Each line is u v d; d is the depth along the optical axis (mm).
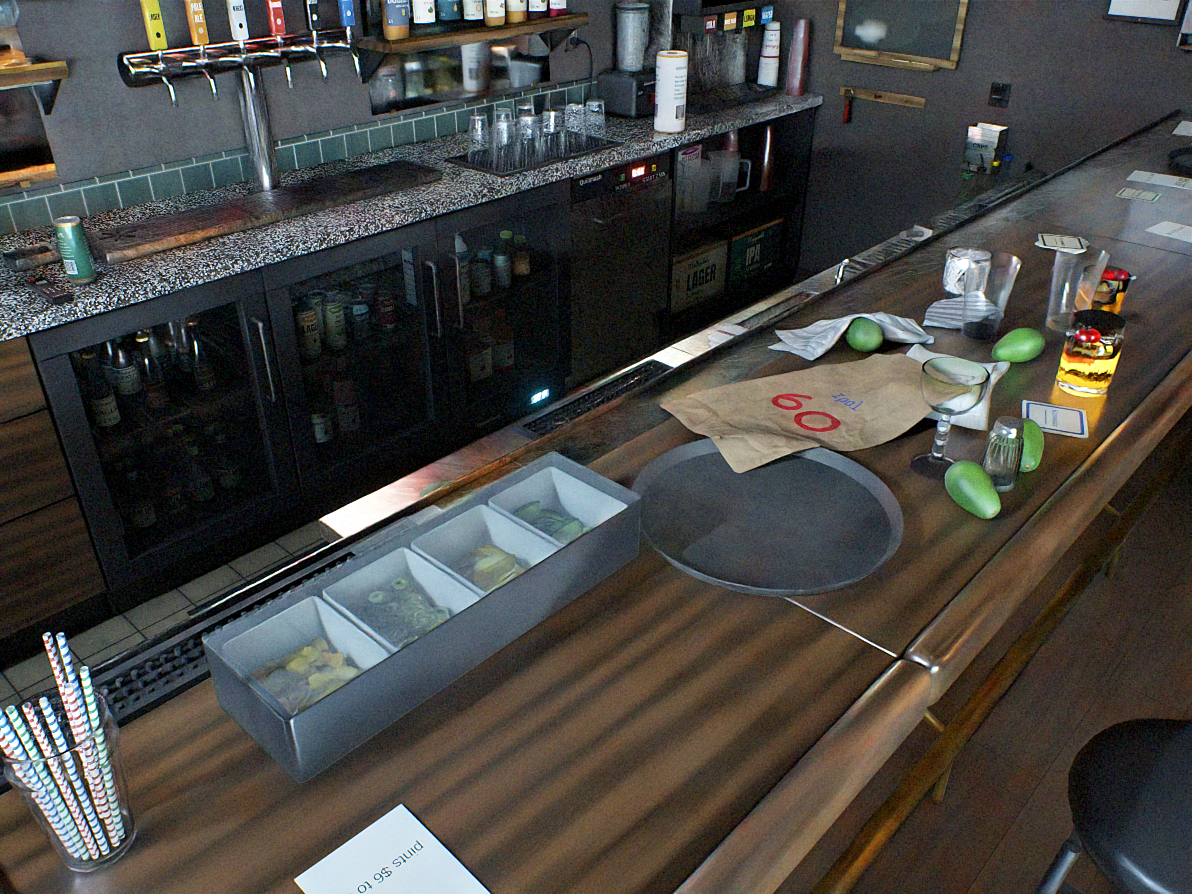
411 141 3597
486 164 3314
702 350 2358
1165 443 3548
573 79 4100
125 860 847
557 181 3335
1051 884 1327
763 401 1566
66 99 2717
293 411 2866
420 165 3222
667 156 3754
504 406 3539
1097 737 1385
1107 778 1316
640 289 3928
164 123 2935
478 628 1028
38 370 2306
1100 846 1249
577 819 884
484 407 3463
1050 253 2165
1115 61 3536
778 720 987
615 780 922
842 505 1309
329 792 909
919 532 1264
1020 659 2271
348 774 927
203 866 842
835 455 1393
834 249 4628
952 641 1070
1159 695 2475
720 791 911
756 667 1051
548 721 985
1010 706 2442
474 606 1010
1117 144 3053
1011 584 1160
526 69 3886
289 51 2886
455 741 962
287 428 2872
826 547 1229
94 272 2396
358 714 937
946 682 1069
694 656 1066
